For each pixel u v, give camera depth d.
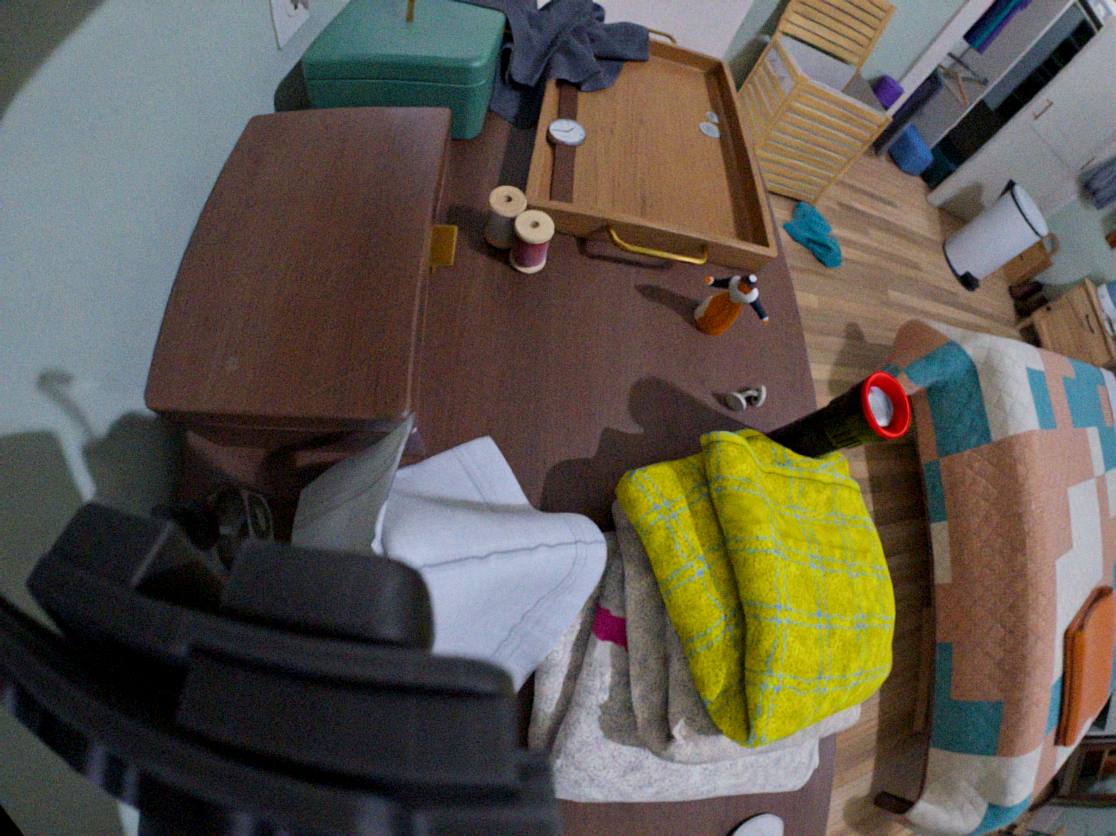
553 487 0.279
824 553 0.227
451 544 0.159
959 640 0.909
